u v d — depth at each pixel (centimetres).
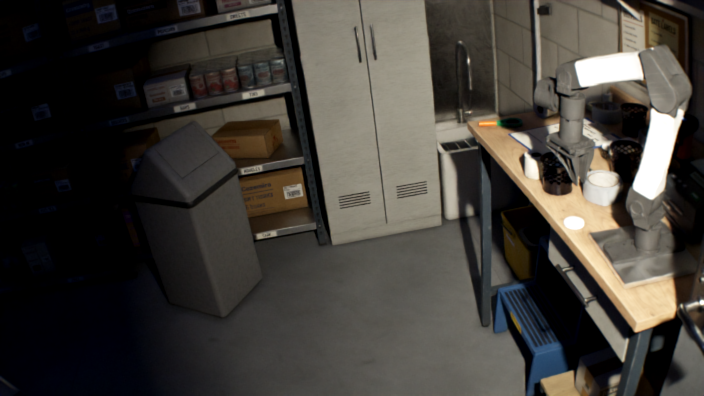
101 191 285.0
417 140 286.6
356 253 301.5
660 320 101.6
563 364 192.8
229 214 262.1
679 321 106.5
